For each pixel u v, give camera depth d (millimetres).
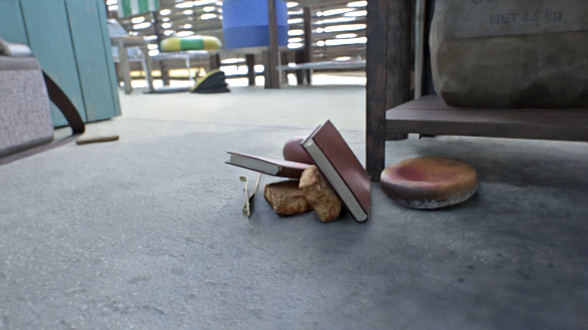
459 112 557
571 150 686
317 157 417
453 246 363
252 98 2094
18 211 515
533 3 507
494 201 468
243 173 643
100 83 1366
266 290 307
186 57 3678
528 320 255
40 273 351
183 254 373
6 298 314
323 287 307
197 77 2737
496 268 322
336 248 370
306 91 2372
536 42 523
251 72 3331
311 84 3113
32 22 1163
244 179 596
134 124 1298
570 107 537
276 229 419
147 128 1194
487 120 479
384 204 475
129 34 4335
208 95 2494
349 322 265
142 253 379
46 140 991
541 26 512
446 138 836
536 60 527
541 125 441
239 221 446
